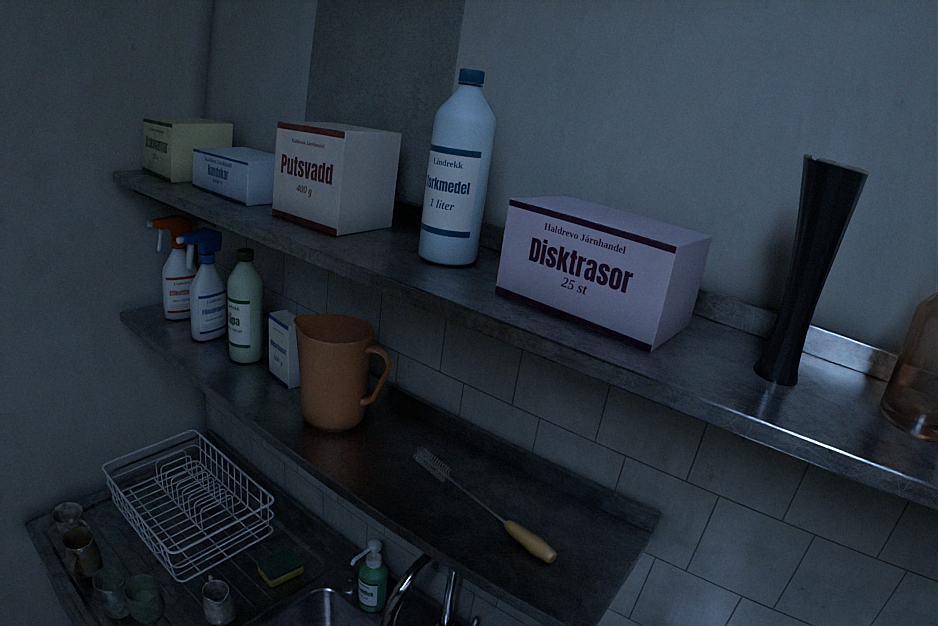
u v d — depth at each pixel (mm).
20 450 1065
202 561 1136
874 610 614
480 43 801
